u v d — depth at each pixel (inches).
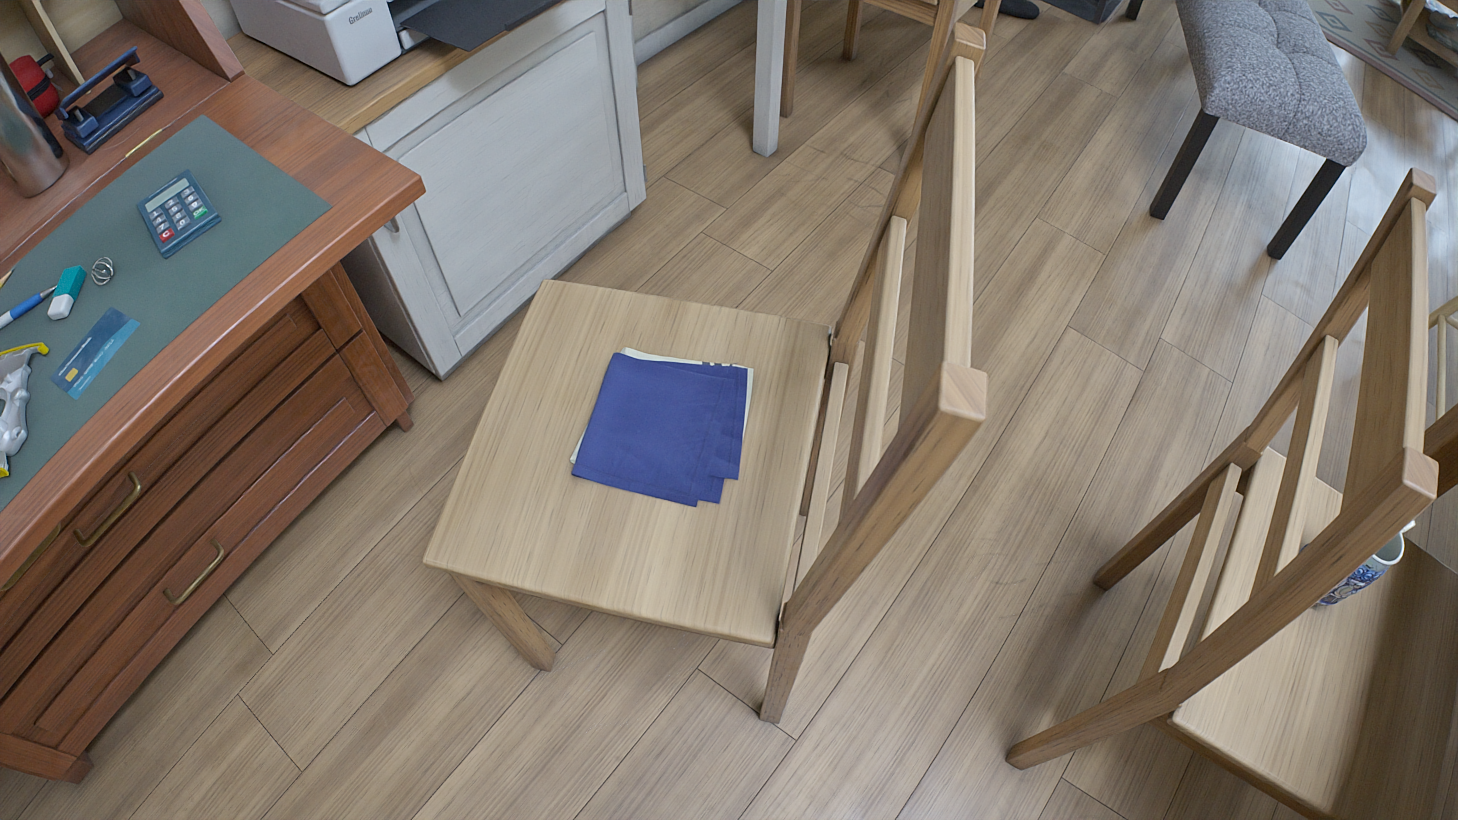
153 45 31.17
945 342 15.96
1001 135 73.34
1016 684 45.61
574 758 42.95
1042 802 41.80
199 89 28.46
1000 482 52.95
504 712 44.17
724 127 72.33
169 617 40.25
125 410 19.66
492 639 46.50
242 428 38.98
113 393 19.94
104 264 22.31
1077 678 45.74
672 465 32.17
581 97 49.55
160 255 22.97
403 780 41.67
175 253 23.00
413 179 24.67
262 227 23.53
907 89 76.81
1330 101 51.96
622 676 45.62
